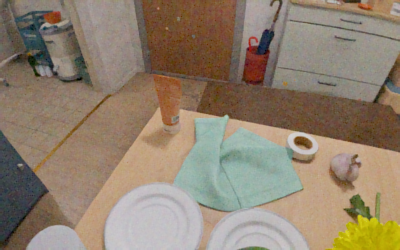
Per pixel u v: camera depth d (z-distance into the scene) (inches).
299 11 52.97
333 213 13.59
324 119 46.27
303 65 61.85
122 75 88.20
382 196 14.23
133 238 12.55
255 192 14.85
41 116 75.65
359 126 44.48
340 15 50.25
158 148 18.06
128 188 15.31
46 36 78.06
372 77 57.11
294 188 14.98
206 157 16.44
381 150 17.42
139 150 17.92
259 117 46.98
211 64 84.82
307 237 12.56
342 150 17.57
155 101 81.08
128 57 89.53
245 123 20.20
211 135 18.52
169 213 13.72
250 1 65.86
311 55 59.24
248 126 19.89
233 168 16.35
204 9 71.92
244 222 12.93
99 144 65.34
